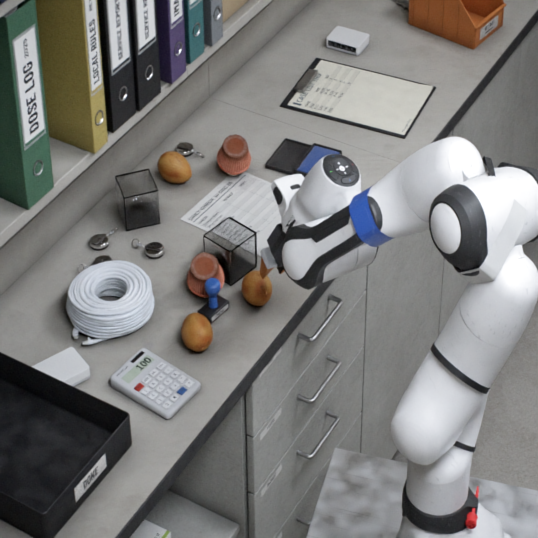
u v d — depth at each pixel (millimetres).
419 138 3179
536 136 4062
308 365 2892
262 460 2803
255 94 3326
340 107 3271
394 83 3350
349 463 2669
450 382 2188
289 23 3584
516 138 3881
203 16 2645
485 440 3769
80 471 2319
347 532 2539
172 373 2571
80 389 2567
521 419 3828
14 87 2155
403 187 2199
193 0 2565
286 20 3570
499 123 3631
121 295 2749
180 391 2537
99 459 2363
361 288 3043
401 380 3468
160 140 3168
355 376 3160
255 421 2719
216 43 2695
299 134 3195
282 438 2867
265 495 2868
